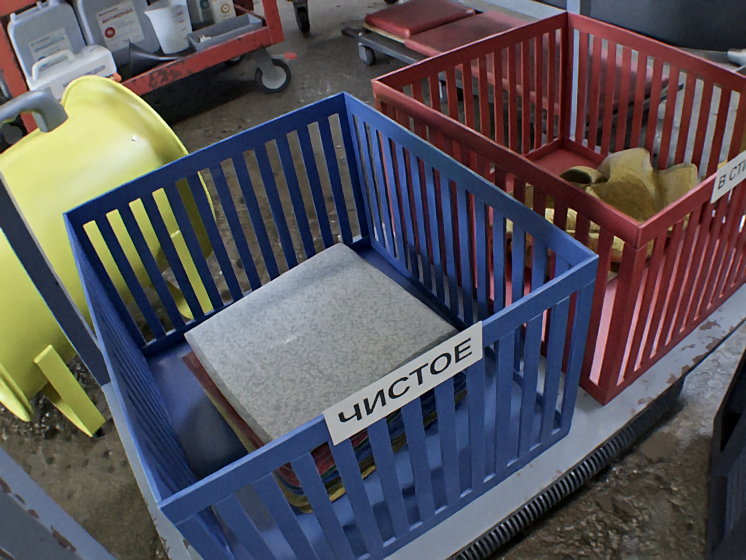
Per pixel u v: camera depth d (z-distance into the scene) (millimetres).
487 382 606
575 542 678
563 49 794
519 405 580
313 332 565
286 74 1670
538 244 460
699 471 713
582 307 431
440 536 499
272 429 491
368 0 2251
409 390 369
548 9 1073
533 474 529
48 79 1355
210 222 645
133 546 745
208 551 354
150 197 591
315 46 1941
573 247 422
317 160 1386
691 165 690
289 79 1682
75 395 805
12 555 214
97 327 421
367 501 419
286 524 381
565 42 789
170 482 384
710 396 791
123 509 789
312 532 512
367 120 623
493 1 1191
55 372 766
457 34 1552
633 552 654
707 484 697
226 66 1930
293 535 394
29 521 211
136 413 399
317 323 572
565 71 820
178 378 665
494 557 682
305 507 528
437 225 599
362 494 410
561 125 877
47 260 586
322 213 720
